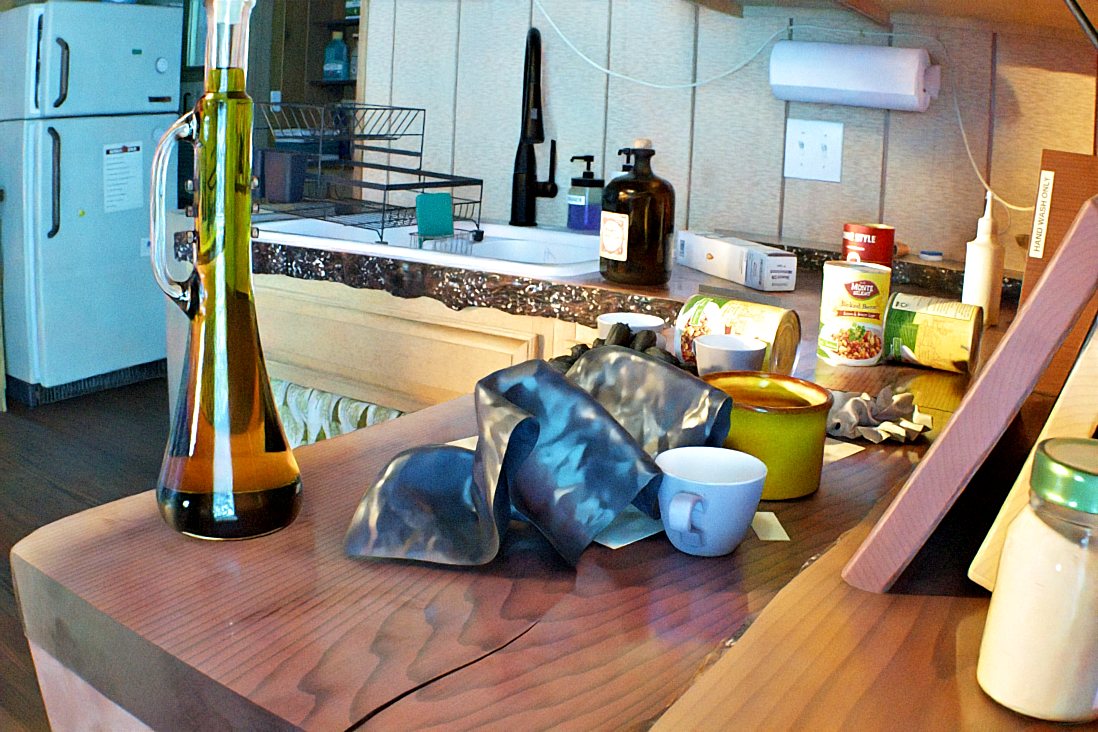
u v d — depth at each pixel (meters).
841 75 1.714
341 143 5.854
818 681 0.371
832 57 1.723
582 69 2.148
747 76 1.948
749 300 1.451
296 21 5.604
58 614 0.502
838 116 1.861
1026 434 0.704
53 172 3.585
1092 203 0.363
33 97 3.604
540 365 0.595
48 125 3.569
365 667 0.445
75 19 3.537
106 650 0.477
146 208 4.113
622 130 2.121
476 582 0.539
